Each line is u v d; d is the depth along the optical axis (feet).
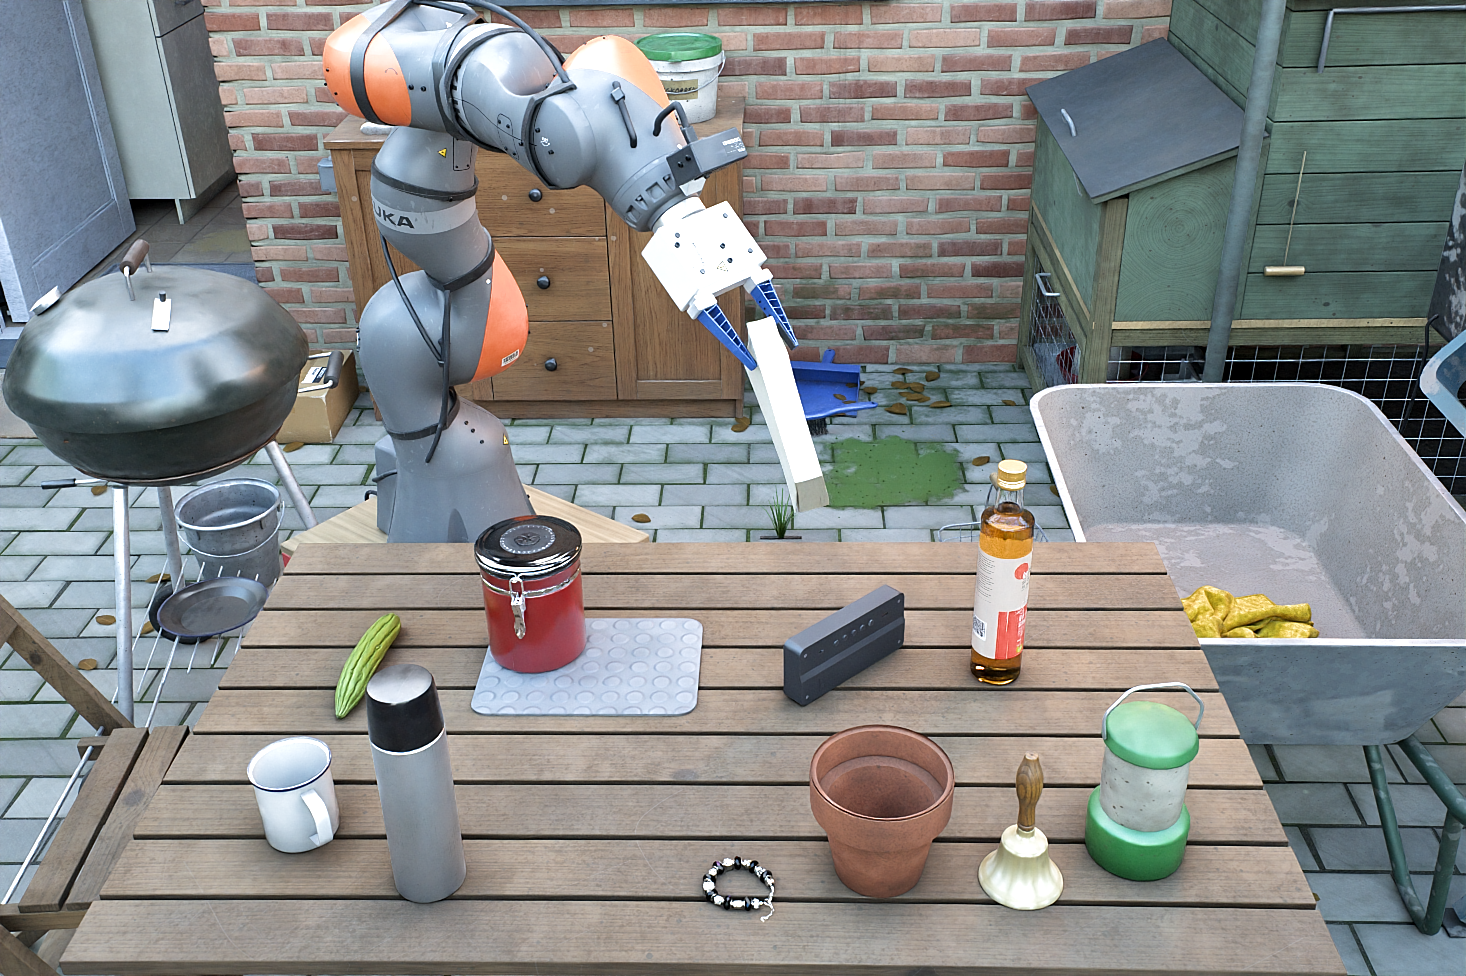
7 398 7.634
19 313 15.143
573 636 5.655
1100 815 4.639
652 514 11.483
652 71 4.978
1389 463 8.170
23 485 12.161
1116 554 6.358
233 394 7.576
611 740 5.298
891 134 12.859
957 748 5.219
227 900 4.645
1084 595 6.077
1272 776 8.609
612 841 4.835
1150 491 8.973
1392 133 9.716
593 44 4.933
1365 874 7.909
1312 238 10.087
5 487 12.141
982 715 5.383
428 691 4.287
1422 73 9.519
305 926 4.537
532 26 12.503
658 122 4.792
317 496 11.868
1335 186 9.902
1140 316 10.399
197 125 17.981
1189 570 8.548
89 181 16.669
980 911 4.529
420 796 4.393
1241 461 8.917
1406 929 7.560
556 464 12.276
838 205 13.200
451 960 4.402
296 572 6.372
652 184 4.829
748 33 12.479
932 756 4.620
